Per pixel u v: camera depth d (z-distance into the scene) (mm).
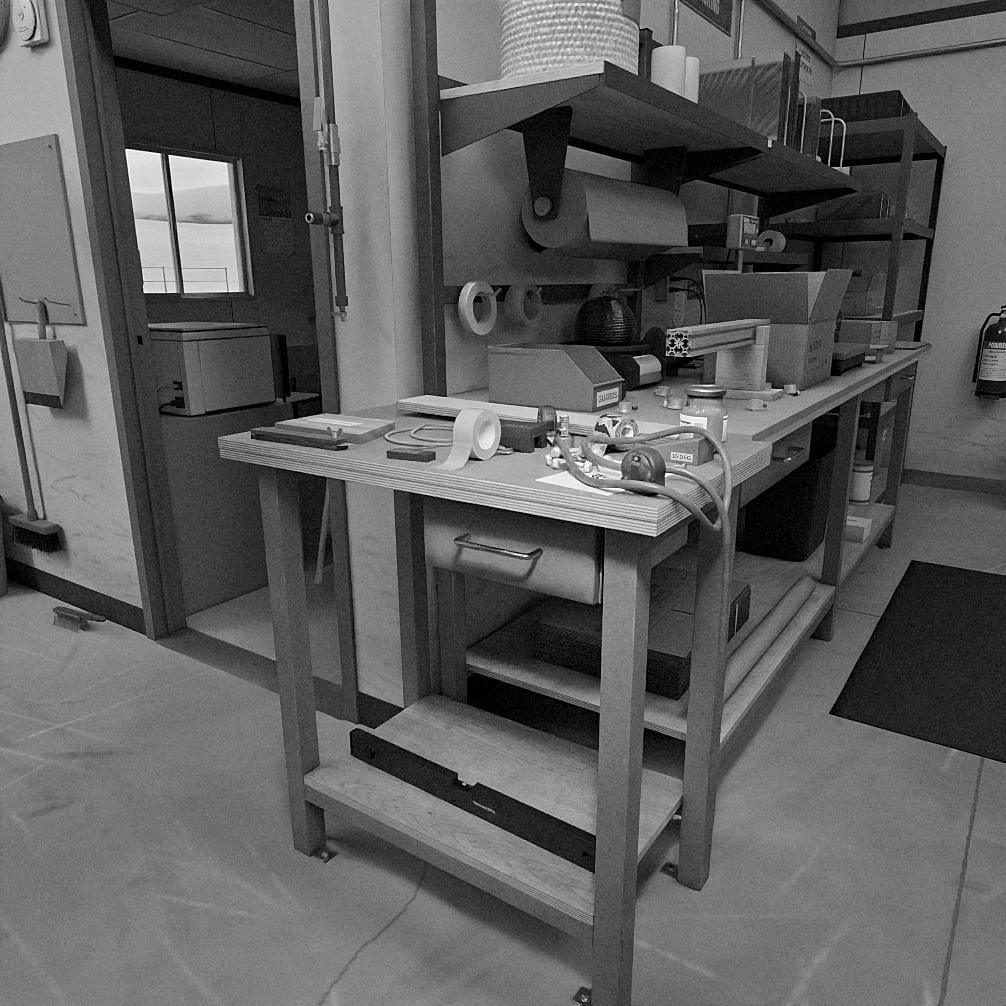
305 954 1425
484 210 1981
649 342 2315
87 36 2207
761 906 1525
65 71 2224
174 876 1615
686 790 1524
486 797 1454
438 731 1764
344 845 1700
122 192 2361
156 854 1678
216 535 2927
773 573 2696
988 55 3978
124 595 2749
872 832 1727
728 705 1862
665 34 2651
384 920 1499
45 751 2052
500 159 2004
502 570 1185
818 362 2066
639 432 1340
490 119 1620
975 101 4051
